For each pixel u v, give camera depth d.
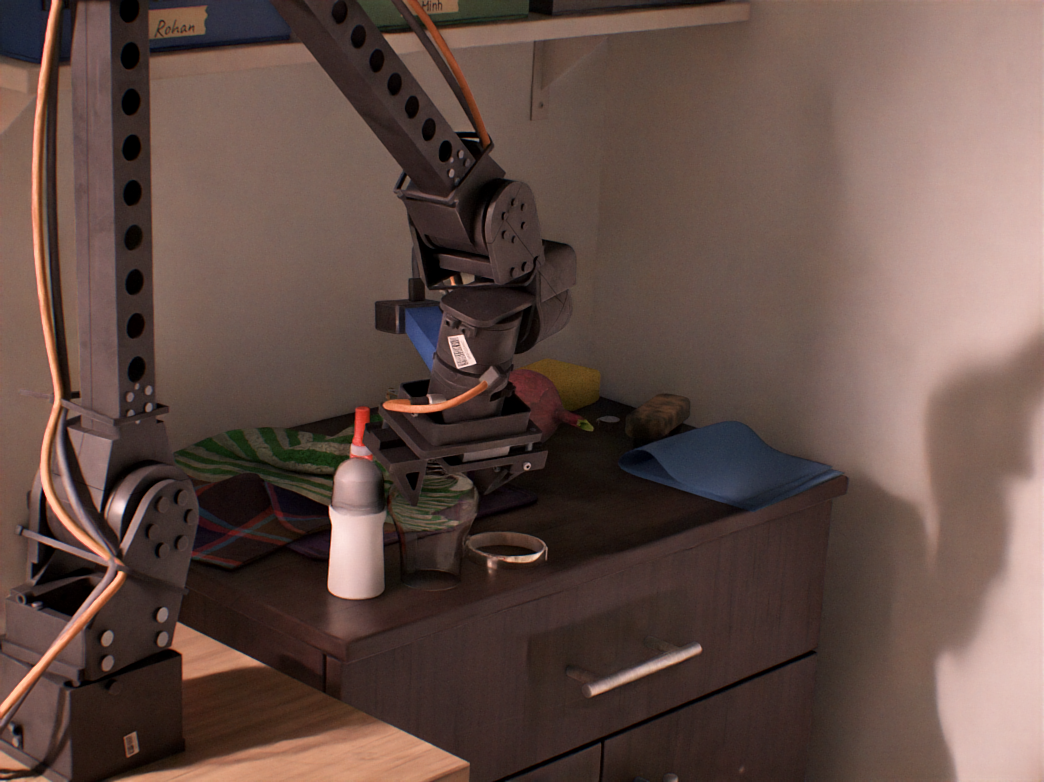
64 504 1.370
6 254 1.889
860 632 2.257
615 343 2.426
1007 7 2.011
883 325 2.172
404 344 2.250
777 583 2.064
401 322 1.760
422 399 1.676
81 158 1.312
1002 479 2.106
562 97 2.328
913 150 2.112
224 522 1.871
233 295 2.078
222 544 1.837
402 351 2.251
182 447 2.077
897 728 2.245
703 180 2.300
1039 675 2.113
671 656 1.903
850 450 2.227
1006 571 2.120
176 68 1.720
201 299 2.052
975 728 2.176
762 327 2.279
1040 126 2.010
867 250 2.170
